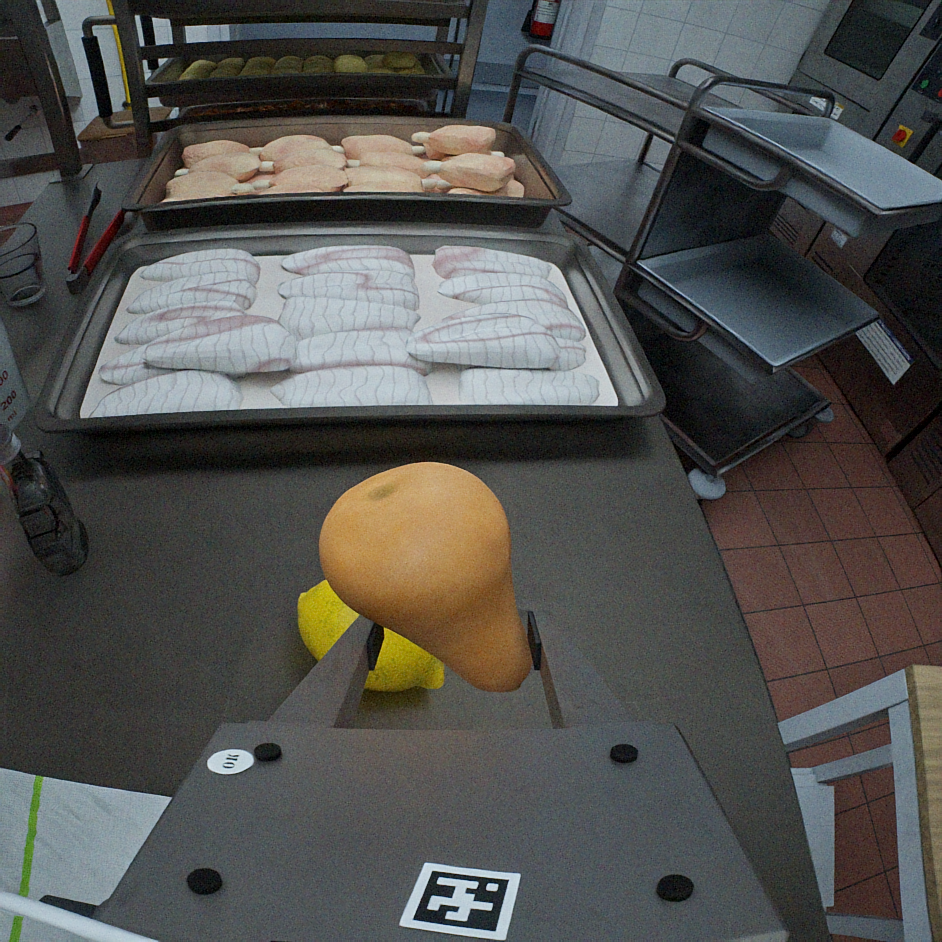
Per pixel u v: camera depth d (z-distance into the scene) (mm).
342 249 638
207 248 632
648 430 571
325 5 722
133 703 373
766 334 1412
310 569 448
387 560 202
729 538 1631
